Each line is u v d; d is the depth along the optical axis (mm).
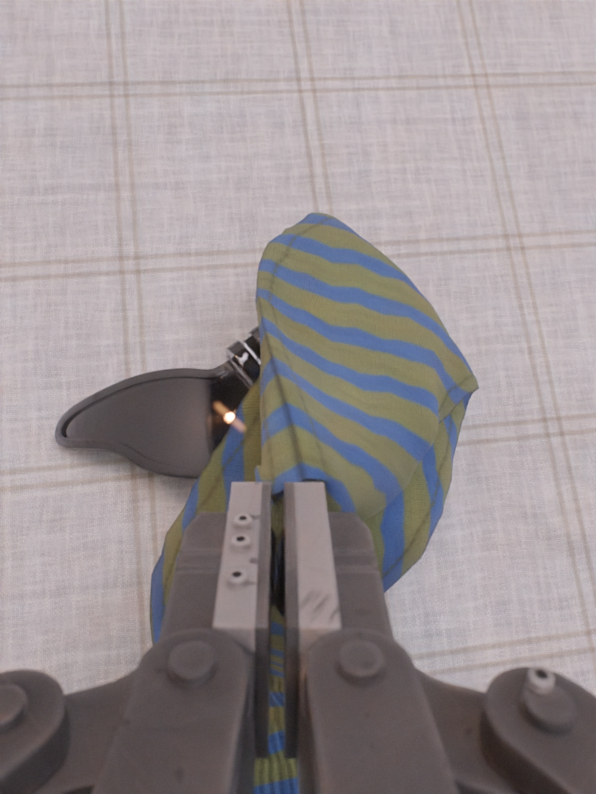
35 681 68
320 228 170
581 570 194
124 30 222
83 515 183
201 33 225
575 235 222
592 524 197
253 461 151
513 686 68
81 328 196
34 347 193
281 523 105
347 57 229
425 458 160
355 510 128
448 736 68
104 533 182
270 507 101
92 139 211
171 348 197
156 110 216
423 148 224
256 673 80
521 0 244
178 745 61
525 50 238
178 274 203
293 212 212
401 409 147
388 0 237
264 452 118
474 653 185
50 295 197
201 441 159
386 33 234
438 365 162
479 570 190
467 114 229
